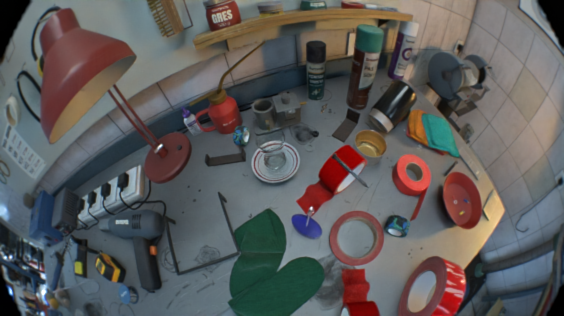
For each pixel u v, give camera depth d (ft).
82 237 1.190
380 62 1.931
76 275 0.883
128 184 1.335
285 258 1.087
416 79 2.468
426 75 2.448
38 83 0.415
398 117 1.296
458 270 0.567
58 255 0.693
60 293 0.611
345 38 1.599
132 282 0.997
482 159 2.508
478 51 1.681
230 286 1.000
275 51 1.532
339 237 1.119
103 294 0.892
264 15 0.992
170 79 1.351
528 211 1.208
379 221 1.136
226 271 1.064
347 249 1.073
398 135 1.476
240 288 0.992
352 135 1.516
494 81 1.629
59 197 1.140
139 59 0.991
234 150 1.549
